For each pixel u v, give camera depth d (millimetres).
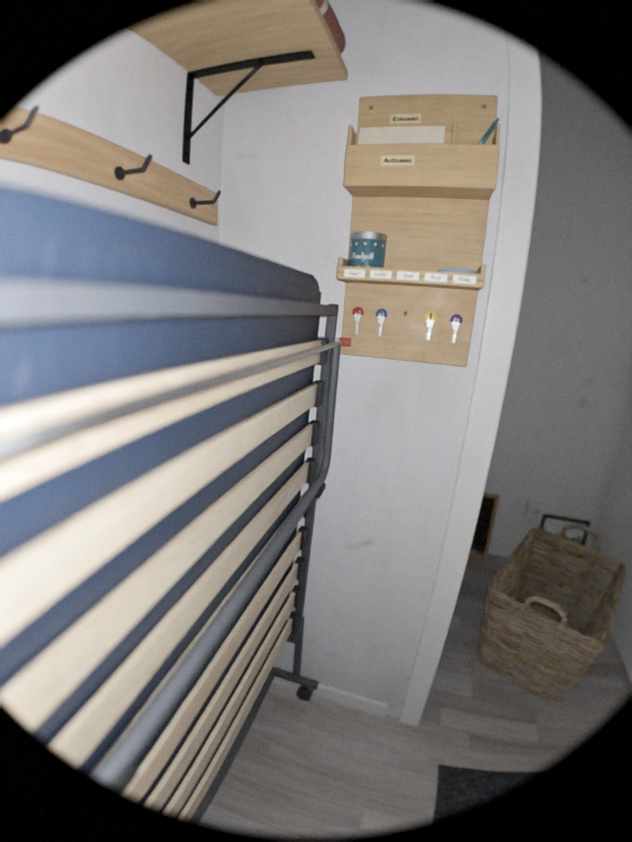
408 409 825
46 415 213
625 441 1536
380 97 670
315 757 935
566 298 1533
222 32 513
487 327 721
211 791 748
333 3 646
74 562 250
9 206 175
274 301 456
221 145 798
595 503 1695
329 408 776
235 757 917
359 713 1075
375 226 739
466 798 794
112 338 266
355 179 658
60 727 255
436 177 617
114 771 234
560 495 1741
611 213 1388
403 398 822
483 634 1251
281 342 584
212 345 397
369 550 944
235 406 474
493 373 738
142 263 278
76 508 259
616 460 1620
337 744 976
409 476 862
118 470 296
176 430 364
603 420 1601
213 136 763
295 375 679
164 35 506
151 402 248
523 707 1079
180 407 349
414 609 947
